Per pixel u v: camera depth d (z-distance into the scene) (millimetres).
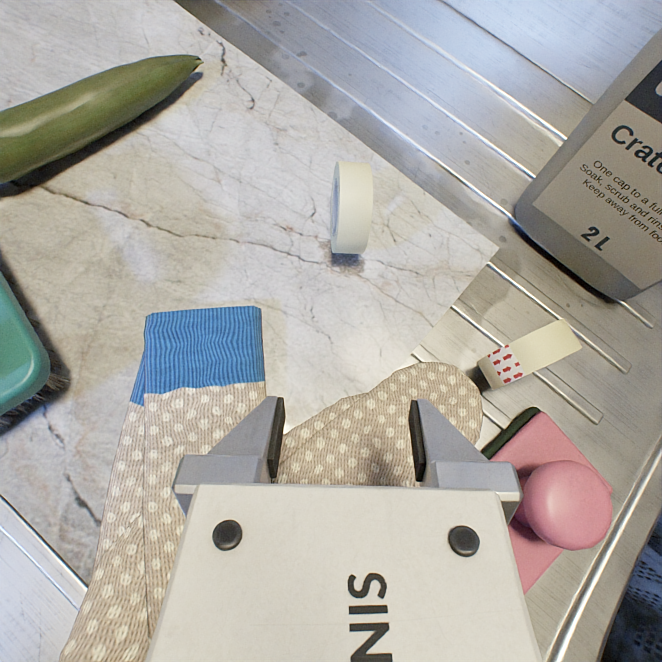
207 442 234
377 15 390
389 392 258
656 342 312
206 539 91
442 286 299
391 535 91
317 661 74
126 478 231
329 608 81
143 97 294
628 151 227
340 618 79
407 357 279
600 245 281
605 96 231
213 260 286
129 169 301
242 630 78
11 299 224
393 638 77
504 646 76
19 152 262
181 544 90
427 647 76
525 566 231
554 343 236
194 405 240
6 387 206
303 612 80
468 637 77
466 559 87
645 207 243
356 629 78
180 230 290
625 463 280
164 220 291
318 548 89
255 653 75
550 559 234
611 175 243
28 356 212
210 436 235
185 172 305
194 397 242
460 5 392
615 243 272
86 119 277
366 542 90
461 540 89
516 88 374
